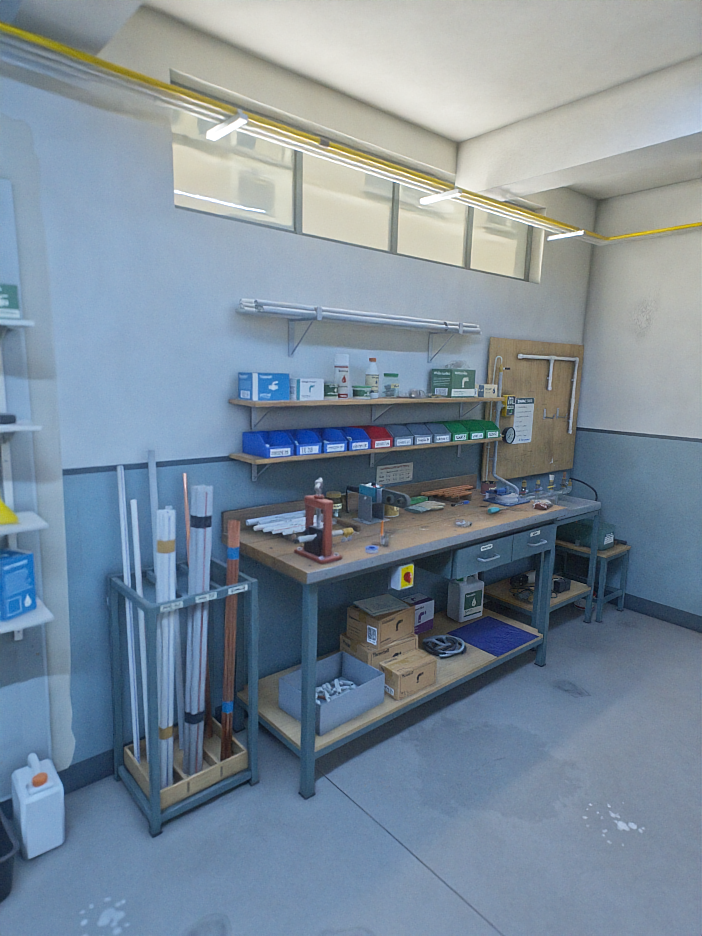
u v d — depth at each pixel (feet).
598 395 13.477
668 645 11.705
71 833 6.691
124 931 5.586
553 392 12.903
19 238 6.080
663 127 7.604
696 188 11.653
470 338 10.992
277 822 6.887
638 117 7.817
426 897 5.992
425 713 9.109
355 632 8.889
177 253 7.155
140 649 7.603
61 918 5.708
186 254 7.228
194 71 6.989
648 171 11.230
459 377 10.090
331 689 8.390
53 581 6.780
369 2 6.321
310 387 8.061
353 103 8.508
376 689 8.122
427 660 8.679
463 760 8.052
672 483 12.457
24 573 6.080
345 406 9.244
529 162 9.033
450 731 8.680
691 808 7.354
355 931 5.622
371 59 7.434
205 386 7.643
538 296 12.212
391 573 7.863
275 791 7.375
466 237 10.959
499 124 9.236
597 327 13.353
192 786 6.998
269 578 8.773
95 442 6.853
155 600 7.635
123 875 6.167
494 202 9.820
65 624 6.940
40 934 5.558
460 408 11.075
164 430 7.370
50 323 6.369
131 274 6.842
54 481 6.625
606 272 13.094
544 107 8.638
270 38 7.047
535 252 12.183
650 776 7.890
